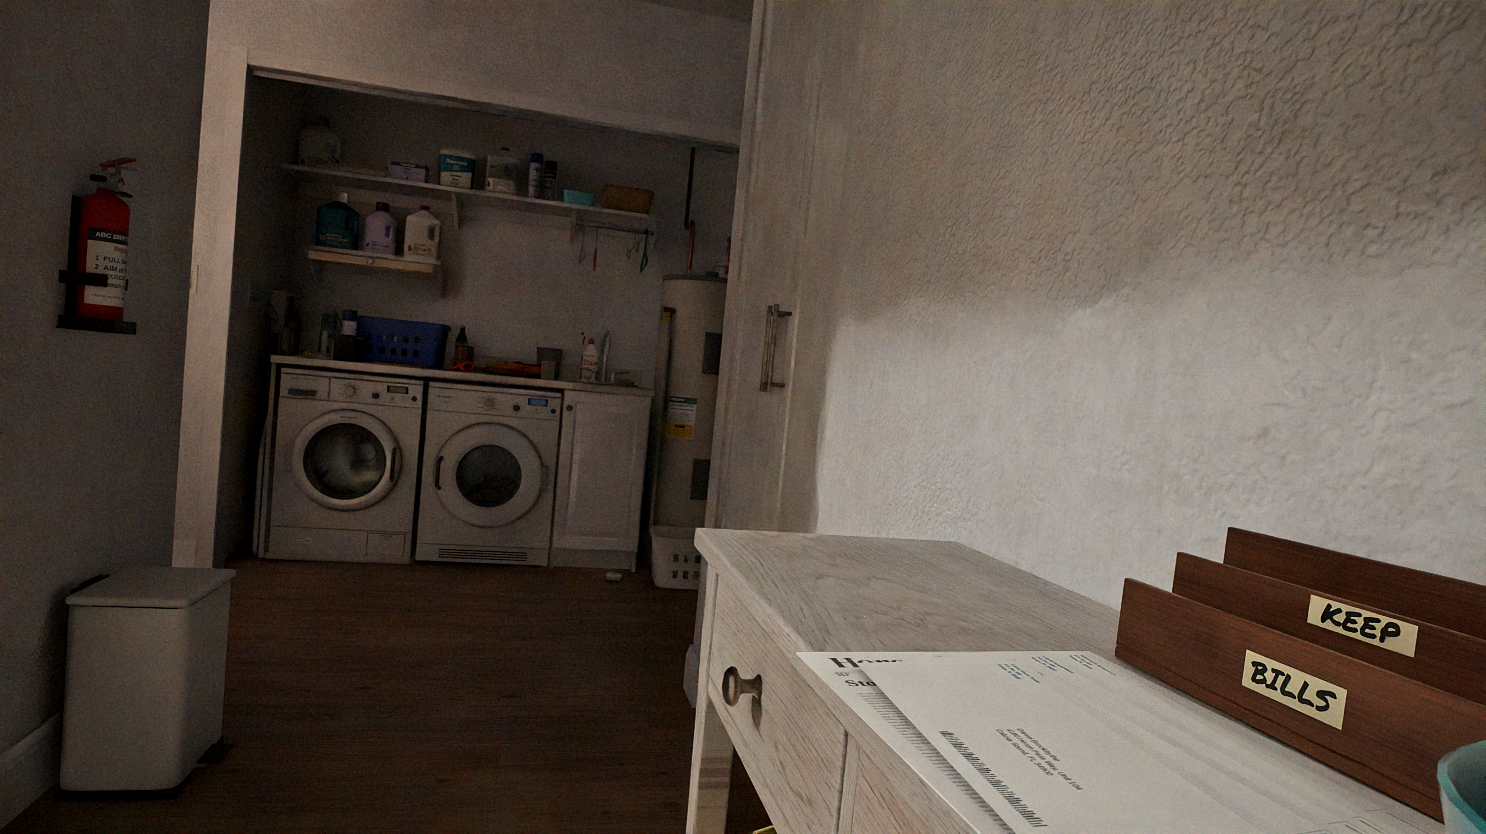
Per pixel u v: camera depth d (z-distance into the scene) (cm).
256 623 278.8
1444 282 48.3
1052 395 85.2
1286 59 60.4
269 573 340.3
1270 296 60.1
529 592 350.1
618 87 354.6
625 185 449.9
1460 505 46.4
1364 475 52.1
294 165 383.8
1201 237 67.1
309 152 396.6
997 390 95.7
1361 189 53.8
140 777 166.6
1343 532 53.1
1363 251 53.4
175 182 204.4
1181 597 50.9
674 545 376.7
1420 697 36.6
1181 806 33.1
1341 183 55.3
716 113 365.1
